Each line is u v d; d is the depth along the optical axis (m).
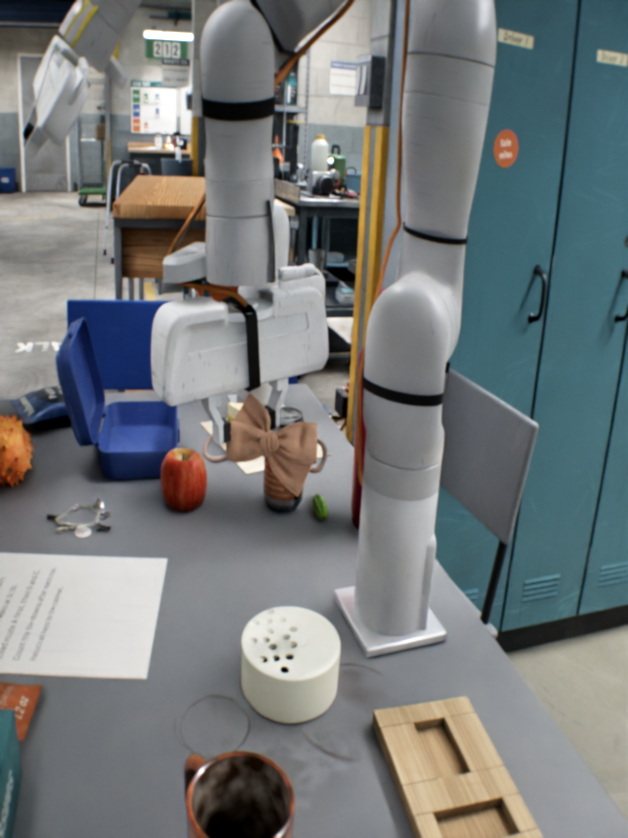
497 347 1.705
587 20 1.527
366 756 0.652
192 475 1.022
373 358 0.723
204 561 0.929
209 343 0.663
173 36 9.817
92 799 0.587
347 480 1.166
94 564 0.901
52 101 0.842
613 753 1.705
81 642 0.765
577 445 1.872
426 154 0.670
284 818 0.500
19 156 12.530
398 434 0.727
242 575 0.906
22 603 0.817
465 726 0.669
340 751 0.656
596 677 1.963
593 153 1.630
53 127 0.850
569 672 1.981
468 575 1.886
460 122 0.642
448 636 0.818
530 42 1.502
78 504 1.038
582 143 1.613
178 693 0.710
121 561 0.912
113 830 0.561
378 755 0.653
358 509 1.010
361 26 6.155
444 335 0.689
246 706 0.701
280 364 0.711
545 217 1.641
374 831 0.578
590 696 1.892
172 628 0.802
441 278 0.740
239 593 0.871
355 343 2.203
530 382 1.764
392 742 0.647
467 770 0.626
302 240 3.912
